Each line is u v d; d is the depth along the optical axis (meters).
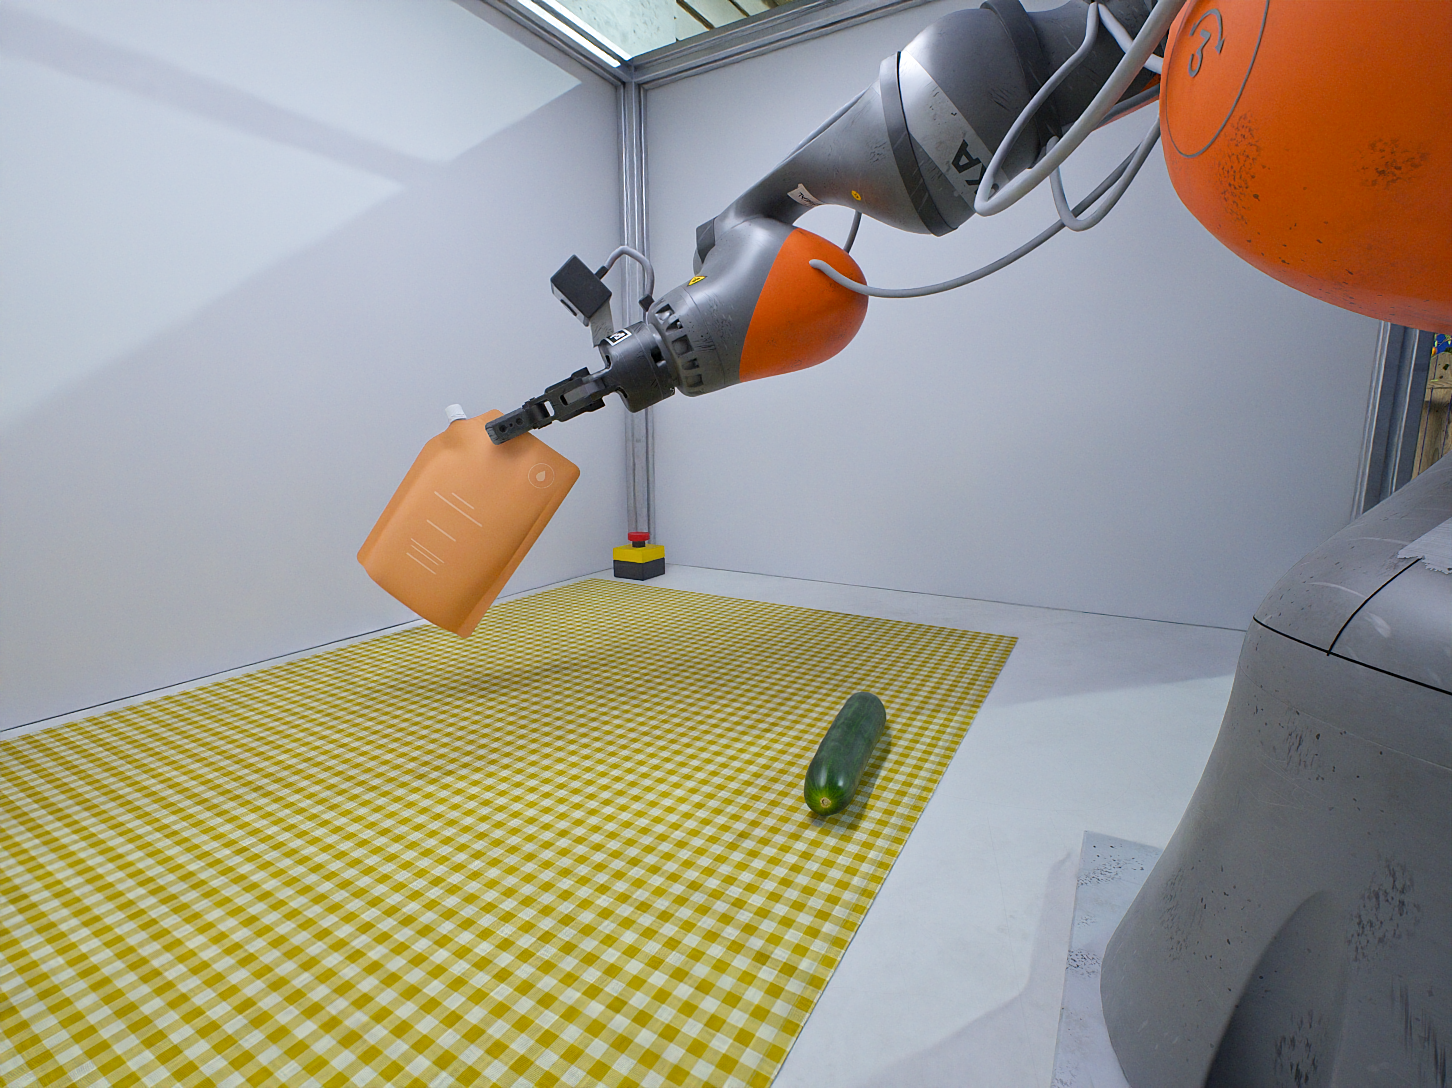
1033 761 0.551
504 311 1.054
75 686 0.652
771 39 1.076
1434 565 0.205
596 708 0.656
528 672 0.754
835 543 1.180
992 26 0.497
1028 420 0.997
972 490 1.051
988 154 0.523
